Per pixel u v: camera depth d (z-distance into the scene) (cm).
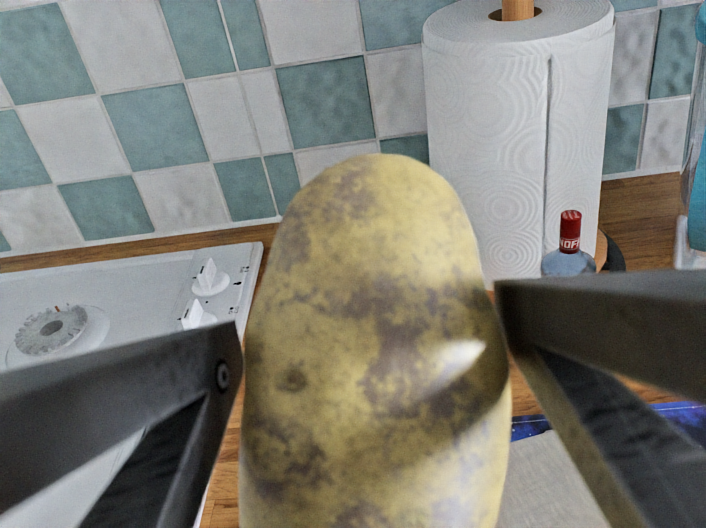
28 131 72.5
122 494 8.2
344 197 9.9
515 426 48.1
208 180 76.0
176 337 9.0
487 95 45.2
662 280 6.6
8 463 5.2
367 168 10.2
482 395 9.5
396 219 9.7
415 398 9.1
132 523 7.8
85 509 47.5
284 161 74.2
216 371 10.0
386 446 8.9
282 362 9.4
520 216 50.7
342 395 8.9
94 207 78.6
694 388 5.3
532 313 9.2
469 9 50.8
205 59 66.8
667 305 5.5
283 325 9.6
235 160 74.4
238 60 66.8
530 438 46.4
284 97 69.3
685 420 46.1
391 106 69.8
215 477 49.1
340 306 9.2
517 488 42.2
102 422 6.7
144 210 78.8
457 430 9.3
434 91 49.0
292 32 64.9
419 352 9.1
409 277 9.4
